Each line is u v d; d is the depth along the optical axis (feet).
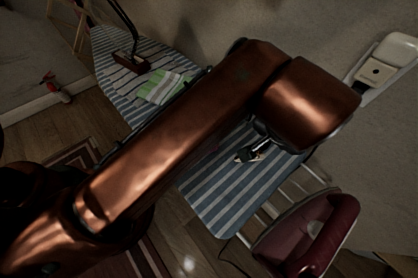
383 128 1.149
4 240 0.474
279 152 1.603
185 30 2.254
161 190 0.585
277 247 1.038
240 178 1.477
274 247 1.043
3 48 4.286
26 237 0.419
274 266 0.922
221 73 0.540
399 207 1.394
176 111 0.526
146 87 1.987
